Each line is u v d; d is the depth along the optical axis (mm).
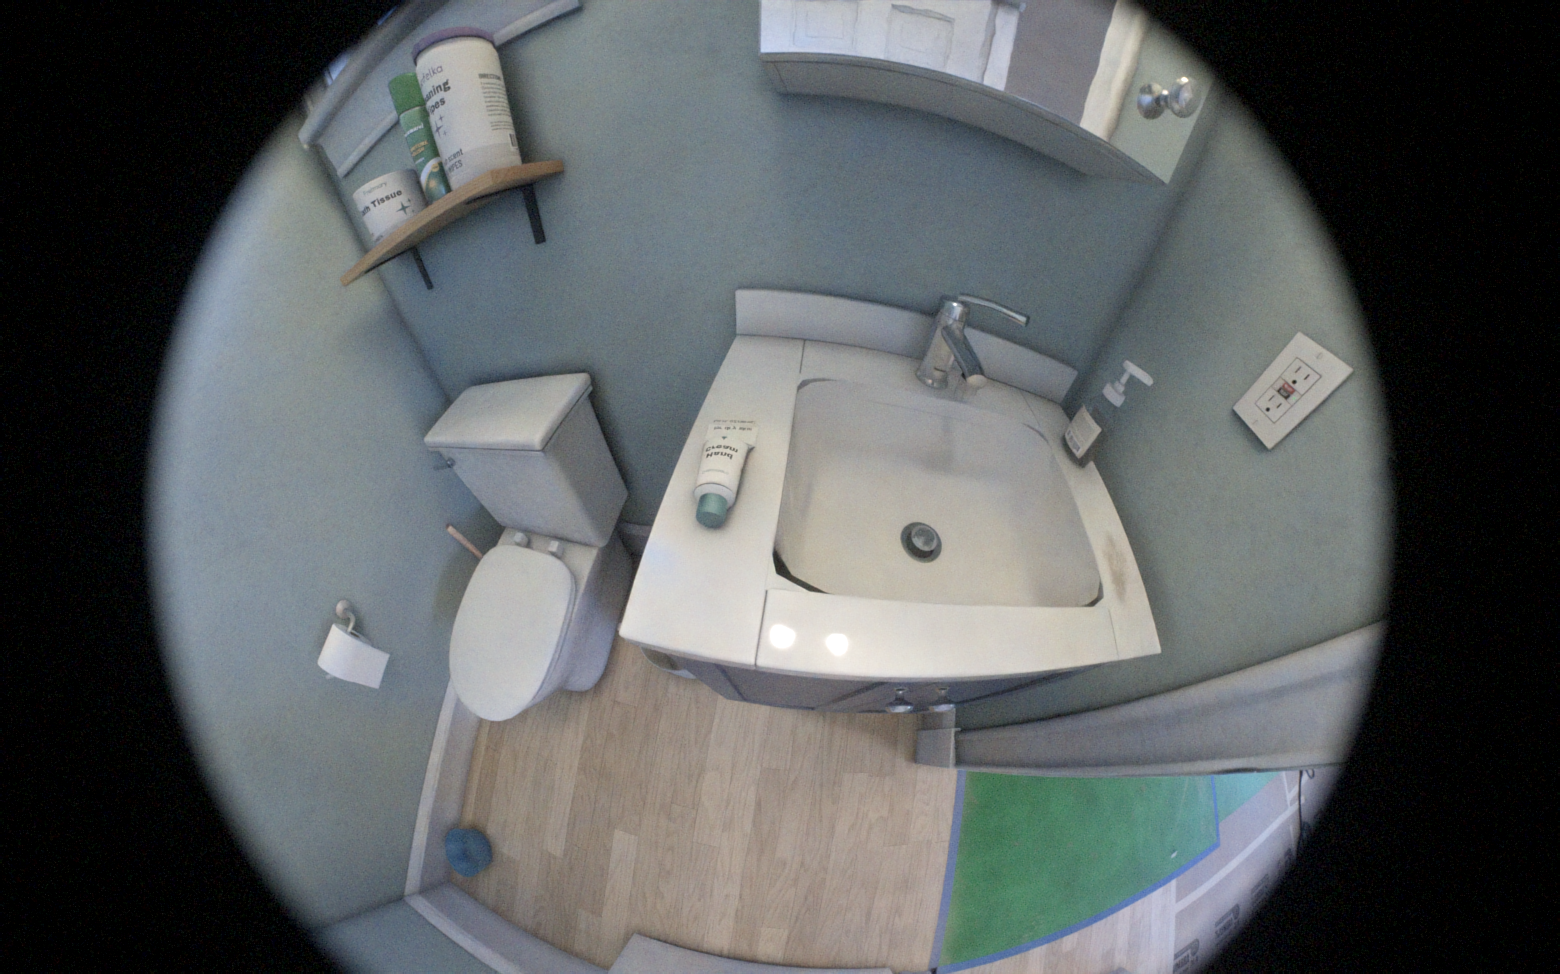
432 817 448
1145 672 235
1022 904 433
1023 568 406
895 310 421
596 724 872
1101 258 243
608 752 823
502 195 265
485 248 343
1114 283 260
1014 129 144
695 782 796
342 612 354
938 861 603
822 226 347
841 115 209
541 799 682
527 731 814
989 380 470
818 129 229
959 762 621
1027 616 247
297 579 249
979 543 448
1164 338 219
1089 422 321
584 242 371
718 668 363
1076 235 237
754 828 715
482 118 126
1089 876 417
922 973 343
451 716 663
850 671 230
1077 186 183
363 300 302
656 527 296
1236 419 133
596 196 307
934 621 250
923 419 455
